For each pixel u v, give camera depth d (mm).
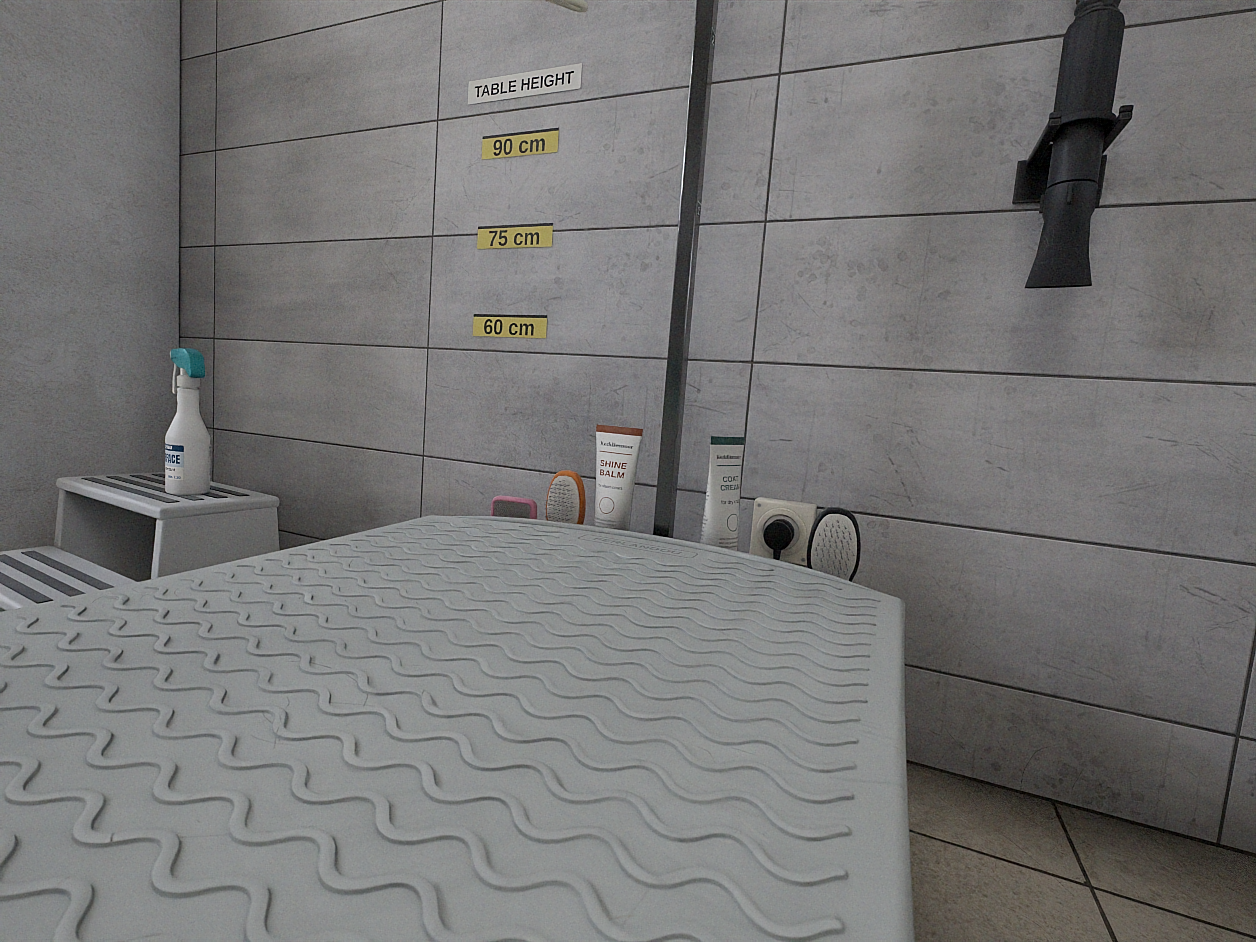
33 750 254
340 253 1172
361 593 469
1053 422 740
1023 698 770
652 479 949
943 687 805
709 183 886
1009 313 751
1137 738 726
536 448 1027
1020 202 735
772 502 848
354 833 221
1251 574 676
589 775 266
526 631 423
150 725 278
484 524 755
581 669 370
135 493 968
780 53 836
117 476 1100
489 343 1051
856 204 811
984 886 615
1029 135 731
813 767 282
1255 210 657
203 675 327
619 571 592
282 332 1247
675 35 892
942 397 785
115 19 1200
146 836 210
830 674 391
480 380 1063
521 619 440
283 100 1206
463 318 1069
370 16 1109
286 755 263
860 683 378
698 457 917
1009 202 743
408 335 1120
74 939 170
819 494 852
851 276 818
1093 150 633
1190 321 684
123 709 286
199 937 176
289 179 1213
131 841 208
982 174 753
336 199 1168
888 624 497
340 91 1147
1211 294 675
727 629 455
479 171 1038
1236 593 682
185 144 1328
